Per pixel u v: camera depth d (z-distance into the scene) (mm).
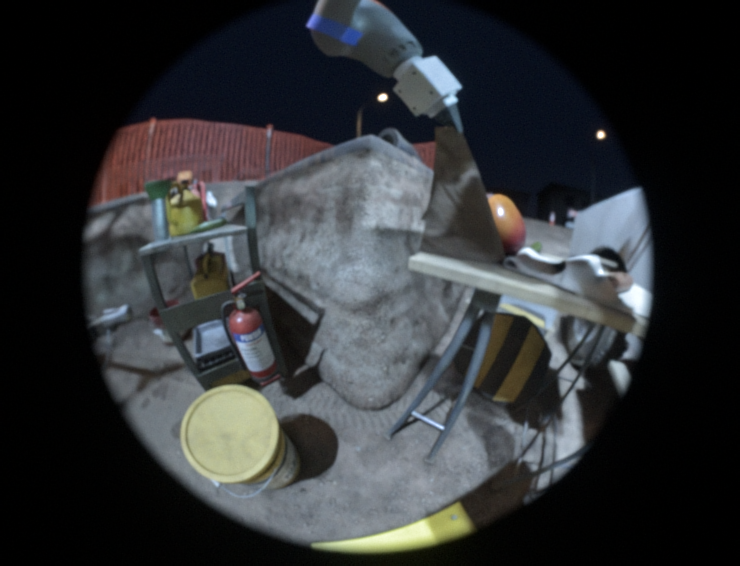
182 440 151
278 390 733
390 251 1067
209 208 946
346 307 938
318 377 861
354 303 919
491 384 608
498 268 239
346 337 881
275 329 1216
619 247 359
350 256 1012
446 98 189
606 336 370
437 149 263
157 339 745
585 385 438
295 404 674
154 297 315
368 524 175
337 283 1005
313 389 779
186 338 887
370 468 407
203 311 469
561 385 547
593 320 101
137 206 833
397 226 1143
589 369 523
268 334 716
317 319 997
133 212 806
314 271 1133
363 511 228
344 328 909
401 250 1166
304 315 1067
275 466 222
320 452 460
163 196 312
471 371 274
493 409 591
